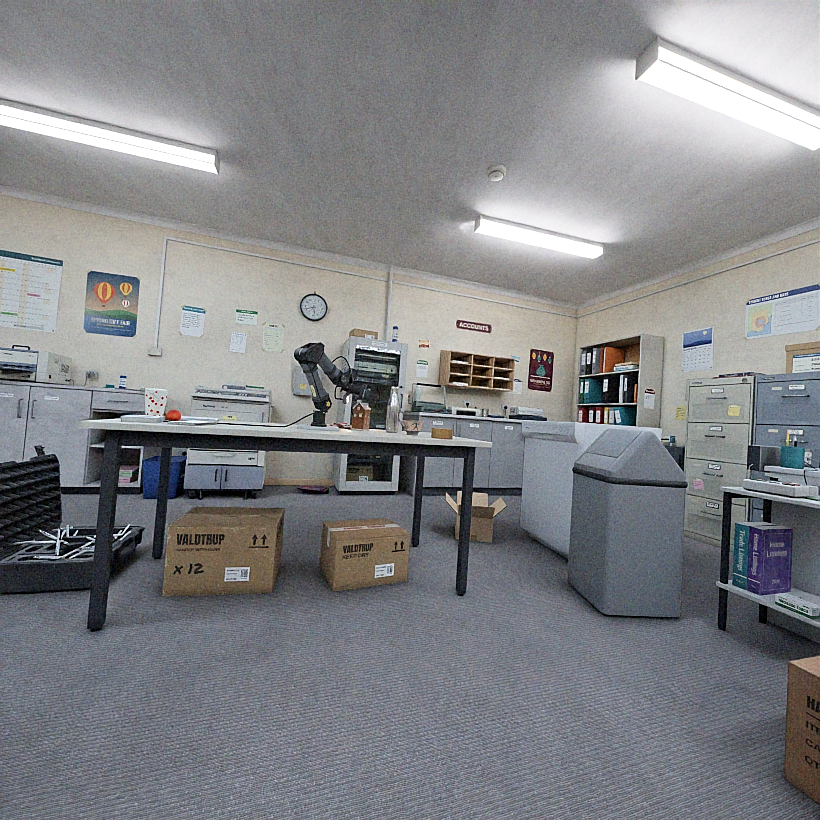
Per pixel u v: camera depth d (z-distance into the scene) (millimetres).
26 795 756
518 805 806
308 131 2385
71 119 2390
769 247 3227
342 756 892
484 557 2283
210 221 3649
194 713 985
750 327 3312
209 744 898
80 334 3478
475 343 4818
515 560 2269
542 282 4594
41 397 2956
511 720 1036
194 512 1781
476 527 2590
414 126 2283
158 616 1416
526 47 1759
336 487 3840
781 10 1537
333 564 1736
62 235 3439
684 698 1172
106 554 1307
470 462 1771
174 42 1856
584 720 1055
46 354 3023
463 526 1757
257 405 3316
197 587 1588
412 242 3789
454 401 4716
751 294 3327
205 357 3812
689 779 895
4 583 1478
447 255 4030
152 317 3664
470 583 1900
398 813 772
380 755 901
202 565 1593
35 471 1754
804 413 2447
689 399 3153
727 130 2150
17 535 1652
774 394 2606
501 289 4900
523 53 1789
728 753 978
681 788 871
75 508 2688
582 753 947
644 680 1245
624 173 2566
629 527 1659
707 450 2989
